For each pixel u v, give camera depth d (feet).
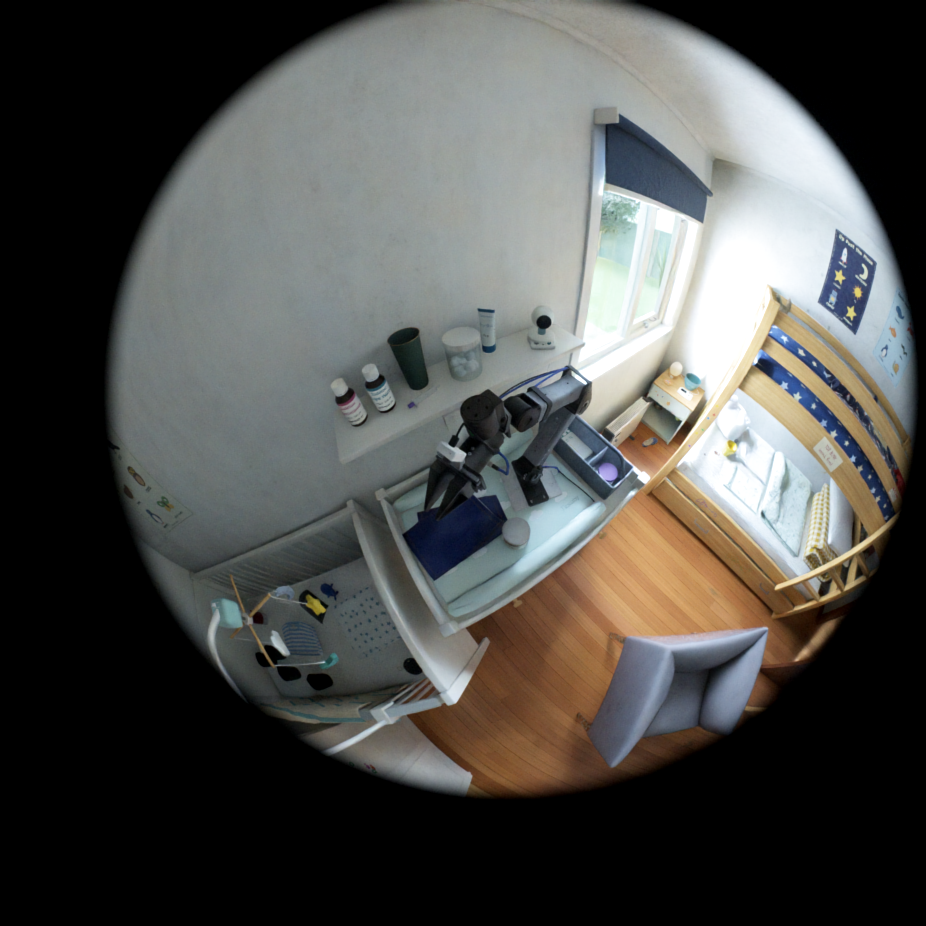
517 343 2.271
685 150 1.982
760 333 2.041
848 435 0.932
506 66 0.634
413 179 1.069
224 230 0.460
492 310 1.912
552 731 1.213
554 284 2.345
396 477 2.581
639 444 6.473
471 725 1.370
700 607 2.850
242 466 1.197
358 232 1.094
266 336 1.023
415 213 1.232
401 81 0.495
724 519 3.335
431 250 1.464
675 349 6.235
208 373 0.756
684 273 4.374
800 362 1.600
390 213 1.139
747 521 2.879
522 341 2.297
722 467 3.871
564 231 1.994
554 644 2.953
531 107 0.999
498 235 1.678
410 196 1.137
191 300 0.468
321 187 0.764
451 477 1.418
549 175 1.524
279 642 0.546
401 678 1.420
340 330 1.384
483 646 2.530
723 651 0.976
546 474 2.739
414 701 0.776
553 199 1.705
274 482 1.508
